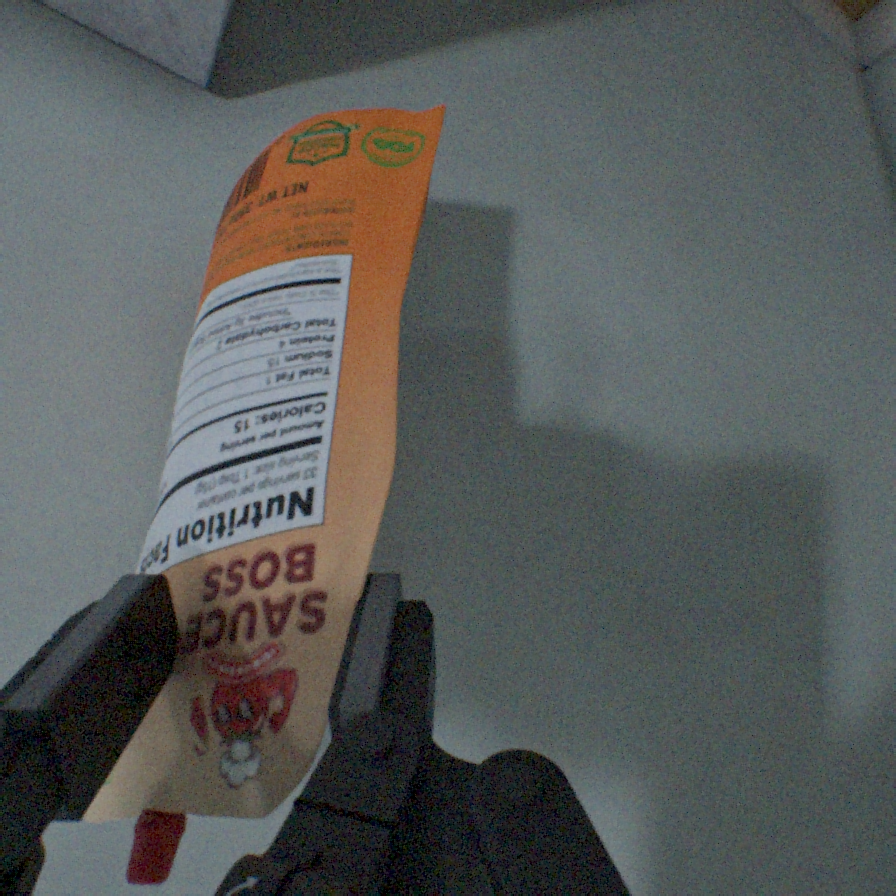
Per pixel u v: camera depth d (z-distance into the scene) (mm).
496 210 398
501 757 79
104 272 255
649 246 479
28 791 88
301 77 346
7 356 227
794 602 433
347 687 92
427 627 111
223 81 317
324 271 163
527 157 433
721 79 655
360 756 79
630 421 401
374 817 71
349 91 362
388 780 76
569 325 399
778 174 655
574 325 402
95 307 249
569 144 466
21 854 88
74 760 96
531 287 392
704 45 660
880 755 428
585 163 469
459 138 401
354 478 126
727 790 345
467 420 331
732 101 652
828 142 766
